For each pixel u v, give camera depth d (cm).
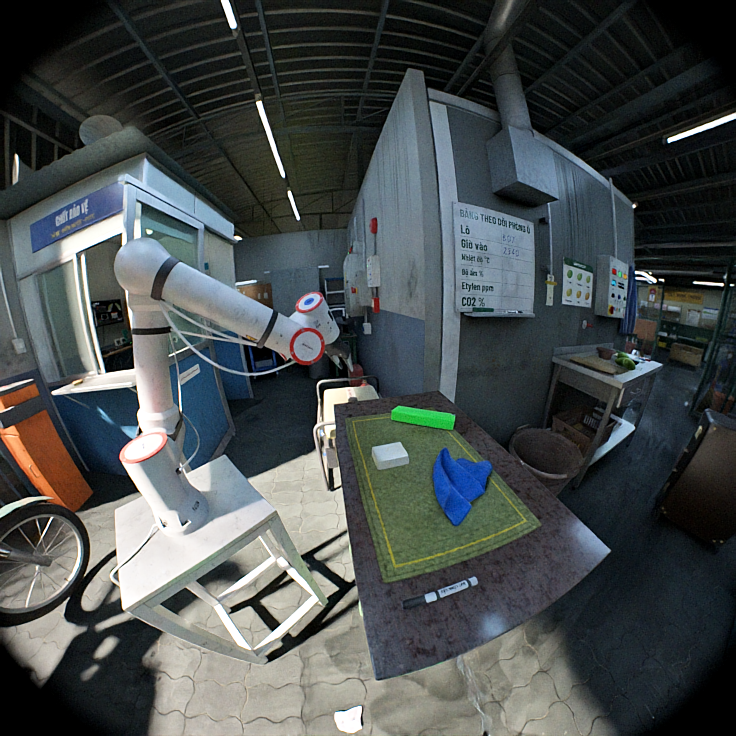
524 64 110.4
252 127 216.9
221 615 46.5
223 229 192.7
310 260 400.3
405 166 94.7
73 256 64.3
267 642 41.2
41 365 72.2
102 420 100.9
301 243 386.3
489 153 80.8
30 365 64.3
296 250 388.6
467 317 108.7
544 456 128.4
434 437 73.0
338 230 392.4
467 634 18.8
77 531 45.5
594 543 26.2
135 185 60.1
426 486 52.6
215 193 378.5
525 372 128.8
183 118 142.7
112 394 99.3
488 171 86.0
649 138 53.9
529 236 100.2
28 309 58.1
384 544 37.5
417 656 16.8
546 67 104.7
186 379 132.0
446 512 43.0
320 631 54.7
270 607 62.0
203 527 35.5
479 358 117.5
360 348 343.3
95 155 42.7
